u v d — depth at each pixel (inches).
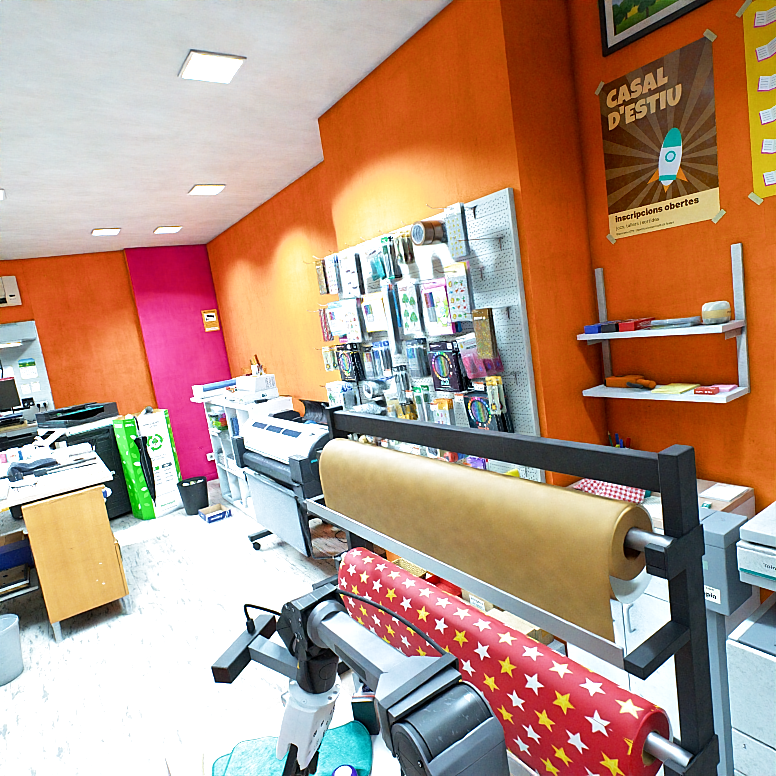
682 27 71.70
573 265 87.06
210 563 163.77
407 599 38.84
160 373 247.41
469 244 88.98
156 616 136.19
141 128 113.27
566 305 86.38
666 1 72.31
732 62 67.85
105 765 88.99
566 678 27.95
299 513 131.58
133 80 92.86
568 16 84.53
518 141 79.04
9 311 225.96
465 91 84.64
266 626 31.71
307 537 132.86
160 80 94.27
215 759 41.01
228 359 264.34
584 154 86.96
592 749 25.61
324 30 86.17
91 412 225.50
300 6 78.78
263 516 156.76
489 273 86.58
